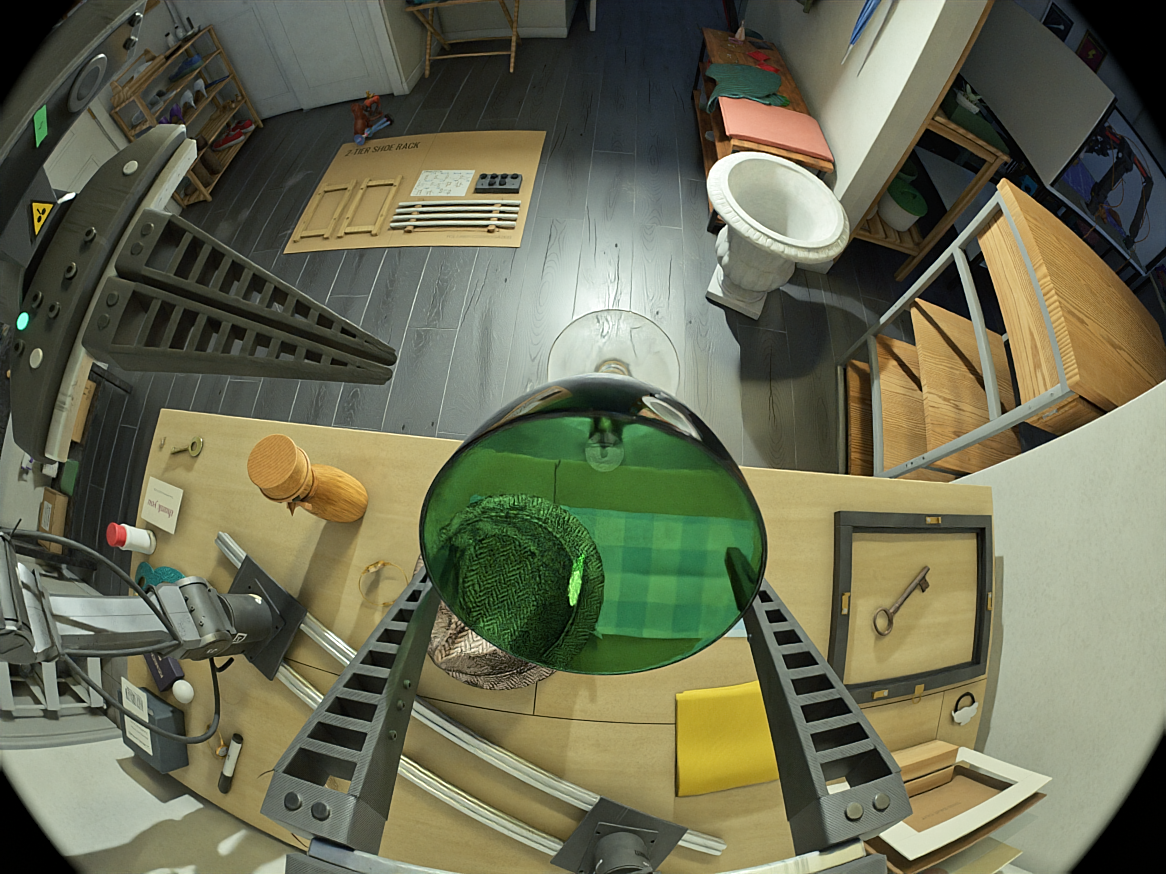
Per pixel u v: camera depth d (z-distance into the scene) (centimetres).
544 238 165.1
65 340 7.0
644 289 158.0
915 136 94.3
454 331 153.1
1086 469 38.1
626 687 50.7
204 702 47.3
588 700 50.3
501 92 198.9
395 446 59.8
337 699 9.2
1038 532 47.9
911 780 39.0
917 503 56.9
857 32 80.1
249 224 174.9
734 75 137.4
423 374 148.4
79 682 96.4
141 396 148.0
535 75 204.5
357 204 172.0
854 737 8.1
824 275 162.0
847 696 8.8
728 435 141.9
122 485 135.4
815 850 5.8
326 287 160.4
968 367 98.1
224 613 41.2
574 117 190.1
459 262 162.1
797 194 120.7
